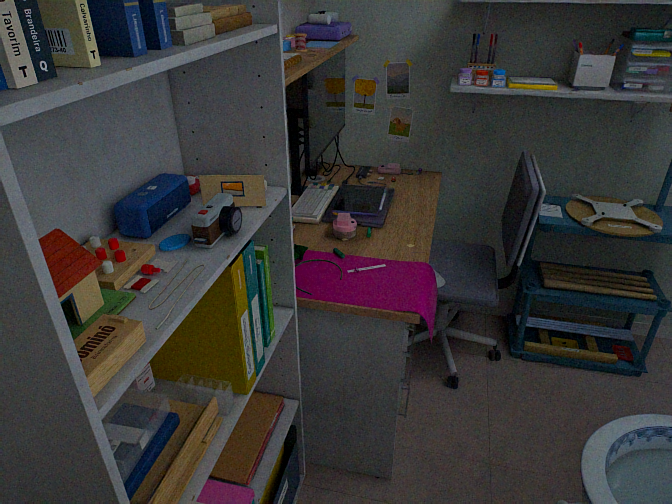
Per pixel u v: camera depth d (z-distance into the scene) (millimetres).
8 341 502
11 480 649
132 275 799
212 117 1078
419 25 1933
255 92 1027
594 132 1973
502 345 2294
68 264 660
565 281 2066
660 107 1876
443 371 2147
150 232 900
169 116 1078
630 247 2166
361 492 1654
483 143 2096
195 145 1122
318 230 1708
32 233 434
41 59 475
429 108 2078
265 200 1018
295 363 1386
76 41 529
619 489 1228
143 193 917
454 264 2030
